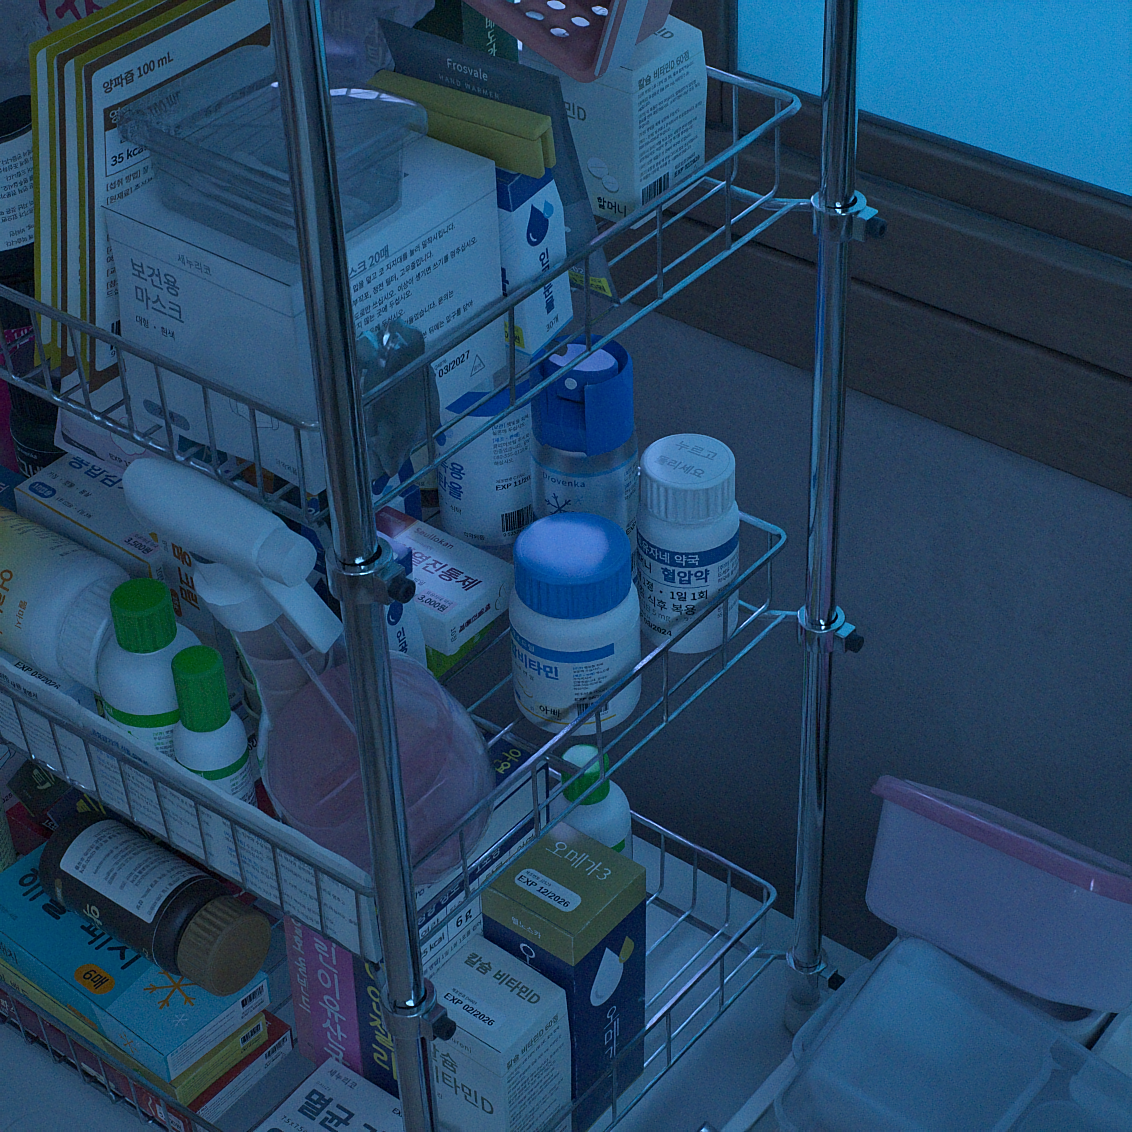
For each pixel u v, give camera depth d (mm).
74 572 1031
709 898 1371
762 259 1344
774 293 1351
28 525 1063
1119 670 1359
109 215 831
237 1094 1201
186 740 981
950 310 1280
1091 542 1323
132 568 1074
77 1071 1228
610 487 1093
